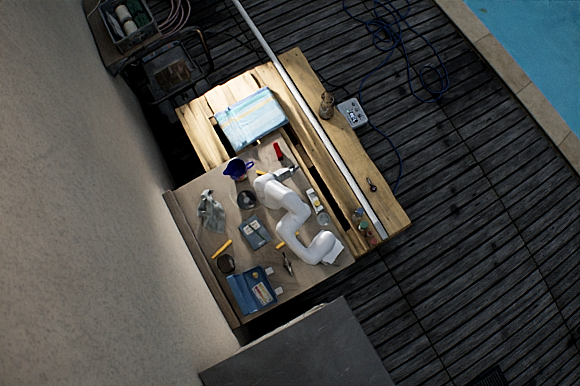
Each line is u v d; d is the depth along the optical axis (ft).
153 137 10.225
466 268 9.630
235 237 7.437
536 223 9.842
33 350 1.692
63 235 2.743
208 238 7.436
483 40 10.960
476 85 10.727
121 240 4.007
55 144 3.401
